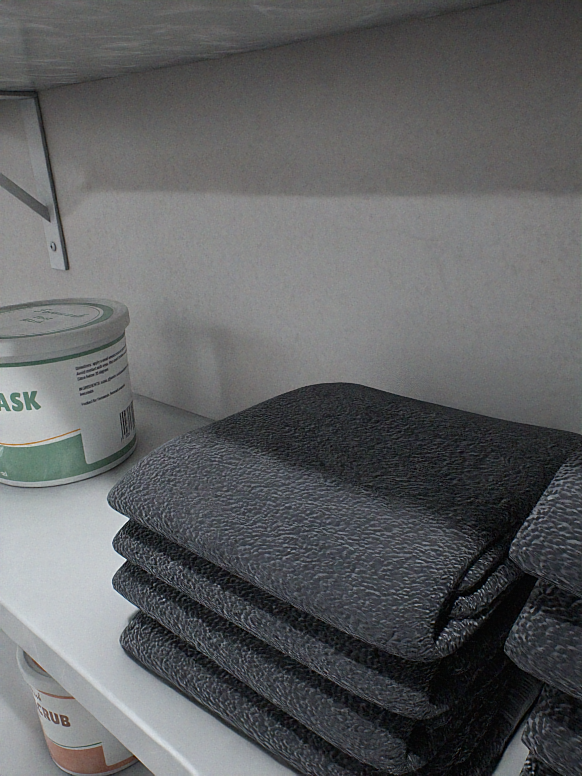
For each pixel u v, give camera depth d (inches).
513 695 8.71
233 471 9.12
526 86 10.61
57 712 18.39
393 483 8.53
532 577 8.53
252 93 14.46
